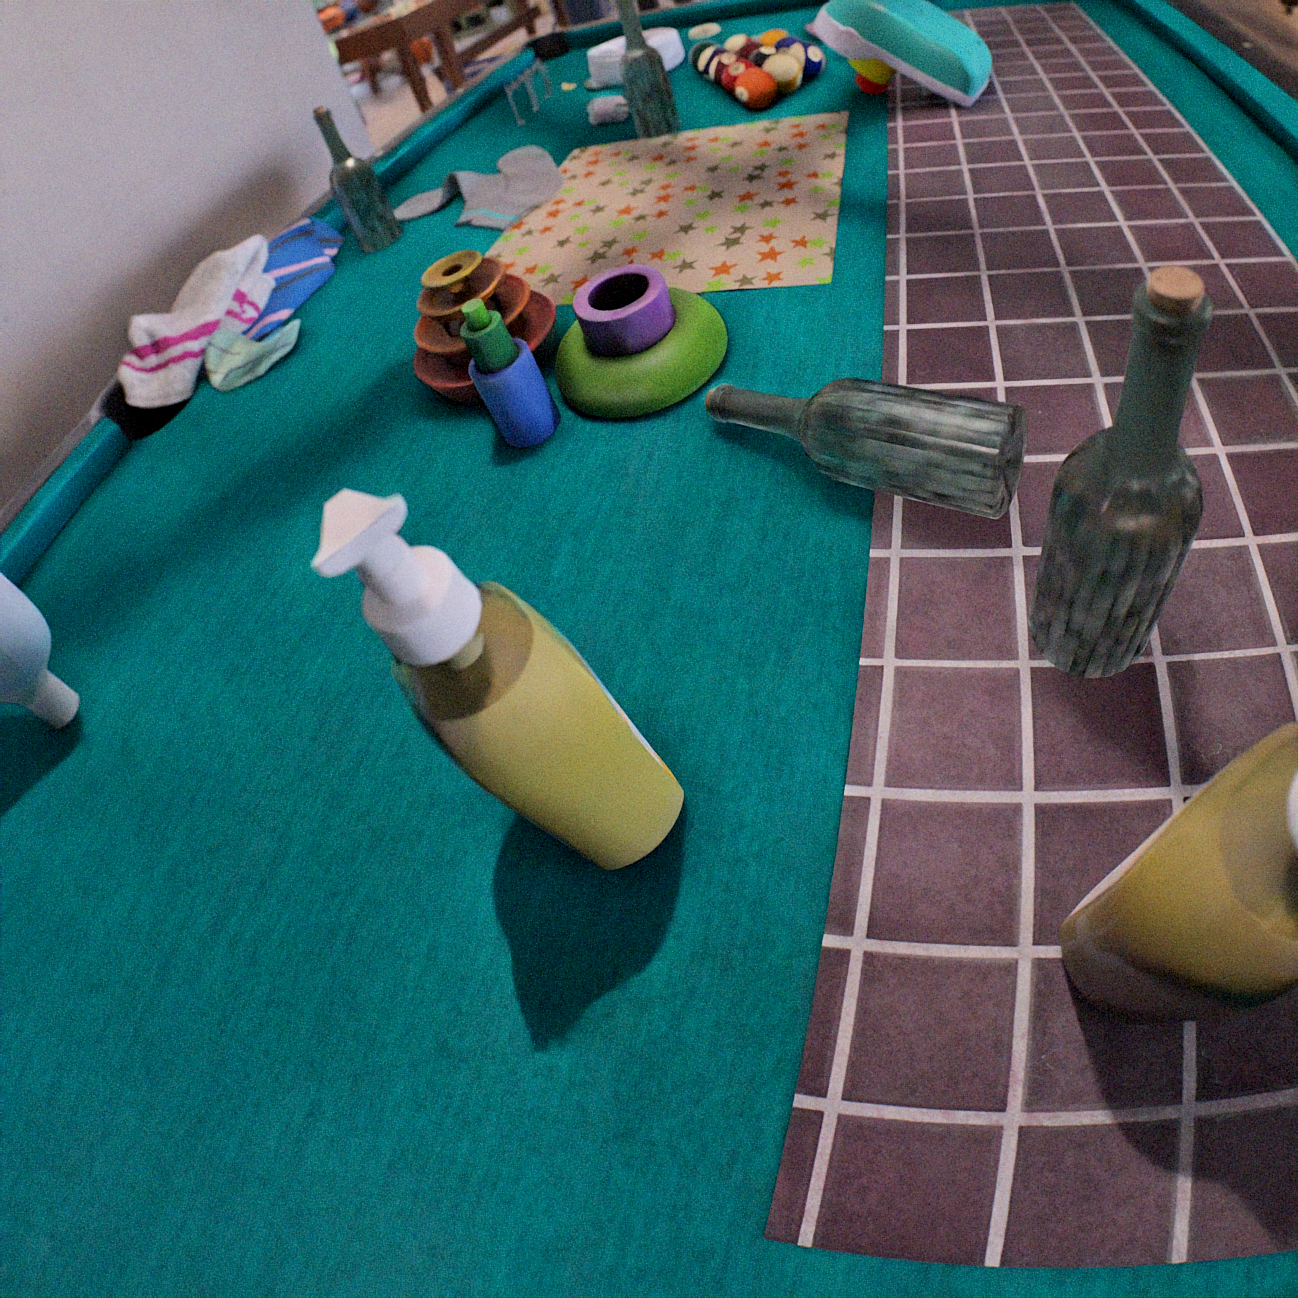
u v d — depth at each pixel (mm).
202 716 355
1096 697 270
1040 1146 137
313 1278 111
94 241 1403
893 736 284
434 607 181
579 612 378
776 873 248
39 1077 160
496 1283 118
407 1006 216
